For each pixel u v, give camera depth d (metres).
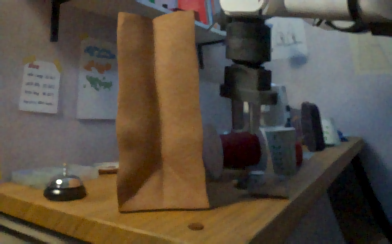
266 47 0.596
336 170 0.894
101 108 1.102
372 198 1.475
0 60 0.864
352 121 1.639
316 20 0.982
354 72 1.690
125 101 0.574
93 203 0.575
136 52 0.609
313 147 1.082
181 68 0.595
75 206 0.555
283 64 1.952
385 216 1.452
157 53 0.621
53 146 0.924
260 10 0.562
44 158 0.891
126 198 0.523
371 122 1.591
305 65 1.867
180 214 0.493
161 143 0.566
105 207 0.547
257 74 0.584
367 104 1.617
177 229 0.426
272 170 0.819
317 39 1.860
